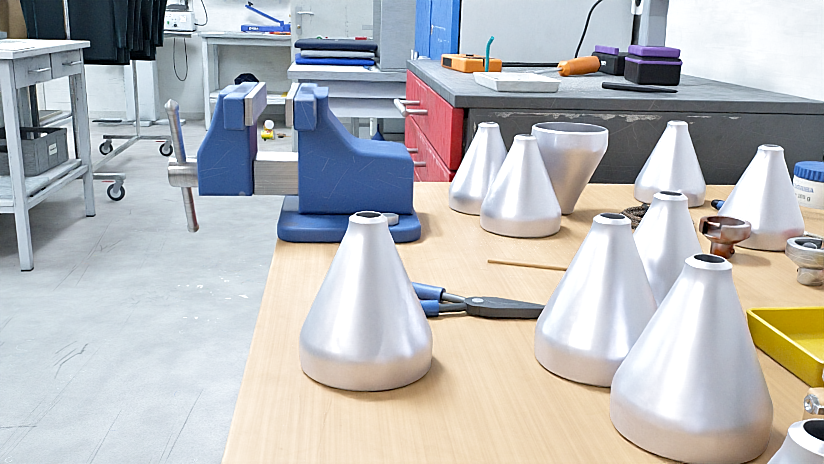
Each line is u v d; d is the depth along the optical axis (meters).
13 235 3.798
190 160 0.742
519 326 0.526
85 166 4.050
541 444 0.383
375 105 2.691
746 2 1.292
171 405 2.244
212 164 0.715
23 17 4.665
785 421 0.412
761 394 0.372
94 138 6.524
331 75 2.579
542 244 0.715
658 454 0.374
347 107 2.684
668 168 0.865
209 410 2.223
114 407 2.223
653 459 0.373
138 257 3.530
